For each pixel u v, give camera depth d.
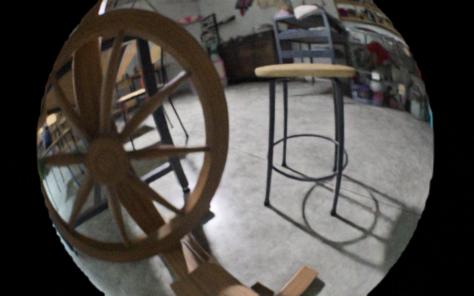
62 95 0.115
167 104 3.018
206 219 0.567
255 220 0.531
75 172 1.109
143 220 0.322
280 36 1.580
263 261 0.387
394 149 0.642
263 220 0.525
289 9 1.362
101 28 0.121
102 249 0.186
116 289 0.238
